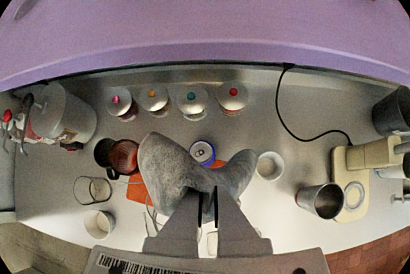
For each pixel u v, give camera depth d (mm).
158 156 179
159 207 177
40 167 655
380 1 129
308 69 608
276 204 591
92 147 657
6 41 146
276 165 600
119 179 631
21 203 627
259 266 75
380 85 557
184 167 149
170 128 655
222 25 122
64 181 638
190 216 119
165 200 144
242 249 94
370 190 572
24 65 131
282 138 630
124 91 591
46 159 660
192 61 609
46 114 463
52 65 130
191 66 596
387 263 1189
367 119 624
